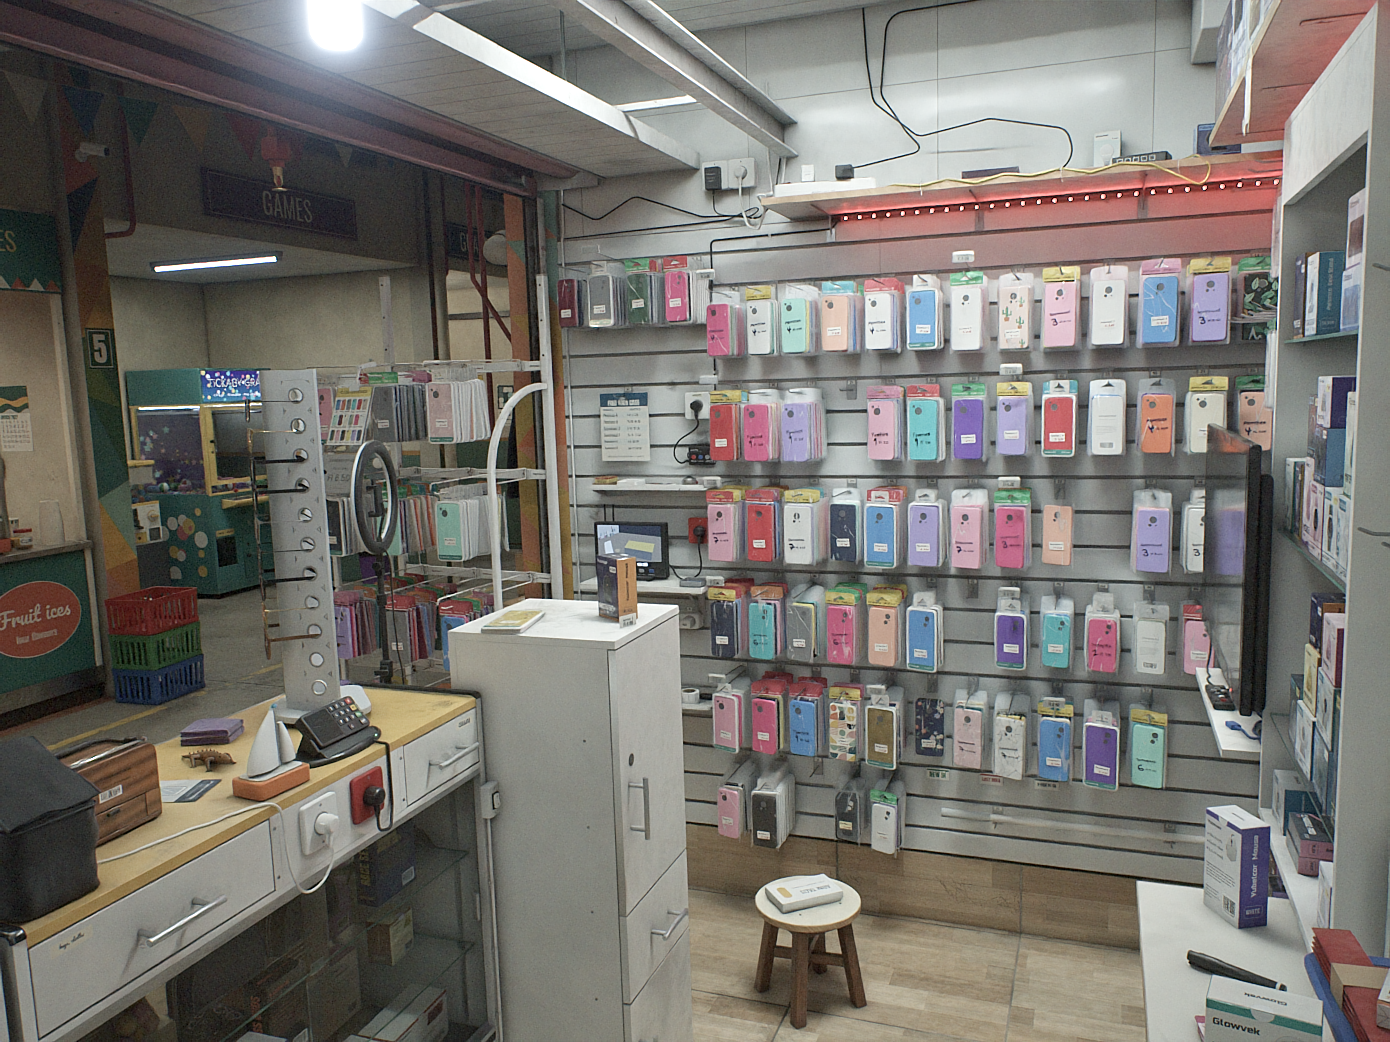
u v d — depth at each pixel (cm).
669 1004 252.5
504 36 327.9
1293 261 186.1
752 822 334.9
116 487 620.4
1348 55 137.4
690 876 368.8
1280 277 187.1
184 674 625.4
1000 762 306.8
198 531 911.5
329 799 185.8
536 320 360.1
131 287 924.7
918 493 309.3
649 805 239.2
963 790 331.4
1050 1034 280.1
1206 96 285.0
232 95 229.3
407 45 207.4
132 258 802.0
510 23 316.4
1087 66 294.0
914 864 340.1
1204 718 304.3
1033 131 300.9
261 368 956.0
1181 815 309.9
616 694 222.2
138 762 166.2
